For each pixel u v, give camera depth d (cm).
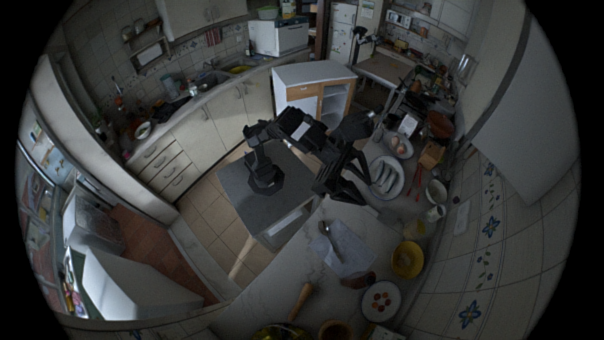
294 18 141.8
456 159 70.4
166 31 86.1
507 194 27.4
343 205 76.7
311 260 63.8
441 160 86.2
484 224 34.6
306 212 152.4
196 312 48.7
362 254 64.4
